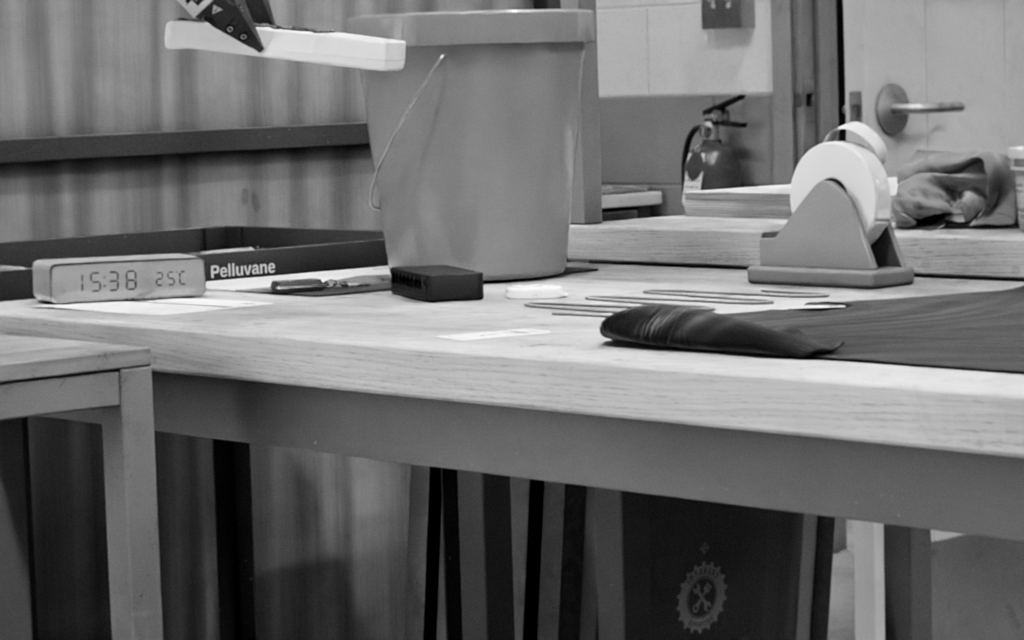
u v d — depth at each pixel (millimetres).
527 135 2837
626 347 2156
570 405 2089
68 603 3521
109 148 3503
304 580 3780
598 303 2574
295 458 3760
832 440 1935
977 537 4743
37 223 3465
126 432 2342
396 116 2848
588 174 3179
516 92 2822
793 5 5987
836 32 6058
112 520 2363
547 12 2817
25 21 3439
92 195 3519
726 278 2833
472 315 2486
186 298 2784
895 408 1855
